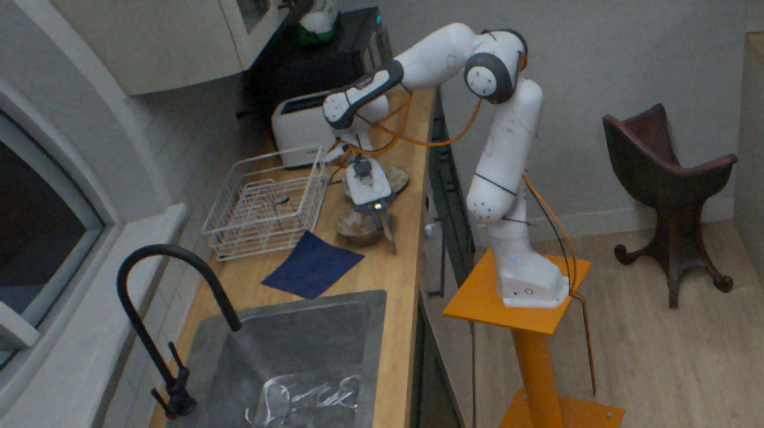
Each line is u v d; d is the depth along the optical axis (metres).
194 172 1.838
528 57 2.843
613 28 2.817
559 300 2.046
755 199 3.156
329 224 2.007
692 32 2.885
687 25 2.860
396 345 1.670
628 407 2.770
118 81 1.479
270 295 1.802
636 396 2.808
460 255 2.952
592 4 2.728
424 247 2.103
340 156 1.723
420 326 1.961
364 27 2.324
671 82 3.034
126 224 1.651
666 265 3.164
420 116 2.434
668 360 2.940
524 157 1.741
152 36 1.427
